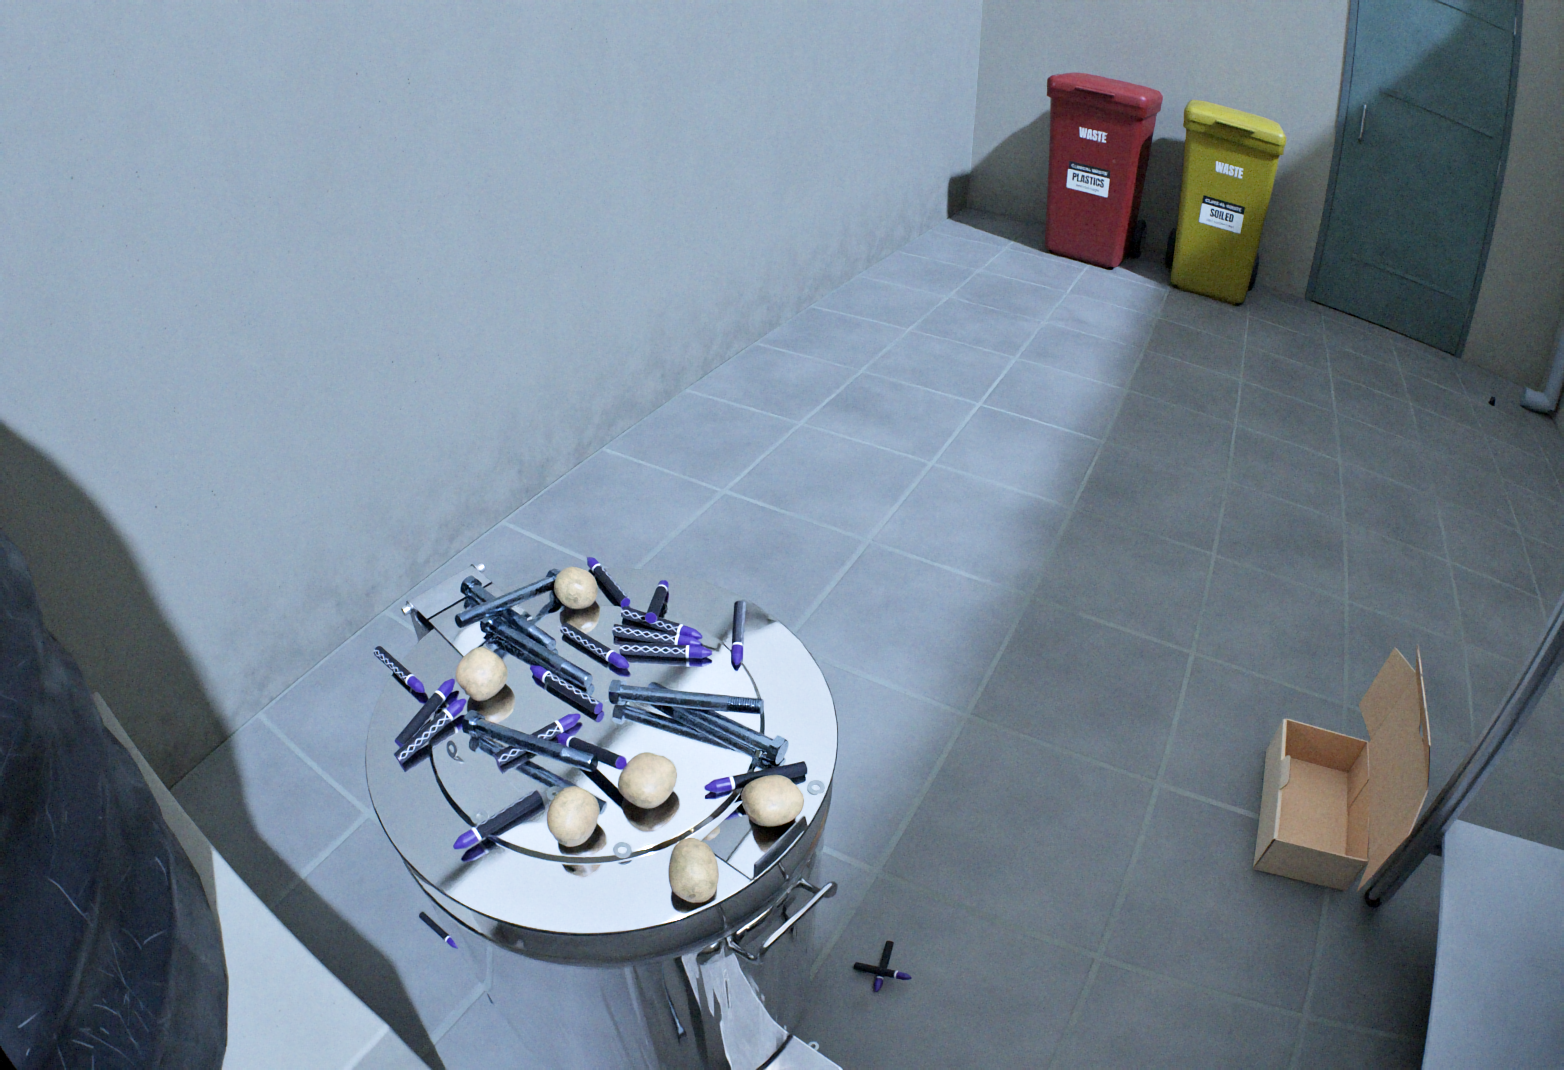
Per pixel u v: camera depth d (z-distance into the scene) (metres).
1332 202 3.503
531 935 0.629
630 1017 0.729
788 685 0.848
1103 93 3.320
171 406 1.188
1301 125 3.397
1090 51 3.777
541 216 1.891
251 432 1.367
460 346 1.803
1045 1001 1.131
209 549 1.337
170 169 1.034
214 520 1.334
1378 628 1.815
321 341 1.459
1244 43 3.340
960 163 4.284
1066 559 2.038
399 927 1.184
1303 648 1.768
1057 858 1.356
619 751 0.762
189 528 1.284
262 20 1.069
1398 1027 0.965
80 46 0.774
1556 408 2.949
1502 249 3.044
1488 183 2.935
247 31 1.053
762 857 0.659
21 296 0.847
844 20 2.788
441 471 1.865
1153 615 1.872
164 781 1.304
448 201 1.628
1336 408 2.810
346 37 1.242
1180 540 2.108
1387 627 1.816
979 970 1.185
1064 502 2.235
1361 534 2.147
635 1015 0.727
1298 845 1.226
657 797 0.693
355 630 1.741
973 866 1.350
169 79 0.958
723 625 0.916
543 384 2.093
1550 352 3.091
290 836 1.293
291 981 0.801
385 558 1.775
